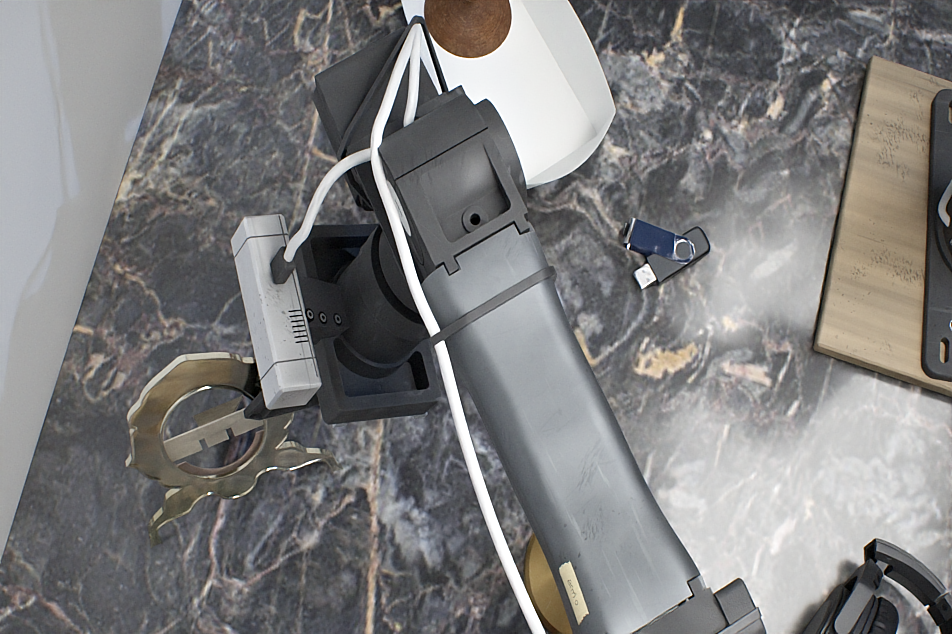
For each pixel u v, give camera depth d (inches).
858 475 39.20
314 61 42.13
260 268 31.15
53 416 39.69
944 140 40.45
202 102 41.85
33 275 36.37
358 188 30.20
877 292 39.81
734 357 40.00
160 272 40.65
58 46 34.36
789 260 40.65
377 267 31.32
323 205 41.09
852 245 40.13
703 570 38.63
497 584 38.57
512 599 38.48
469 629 38.30
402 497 39.13
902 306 39.71
